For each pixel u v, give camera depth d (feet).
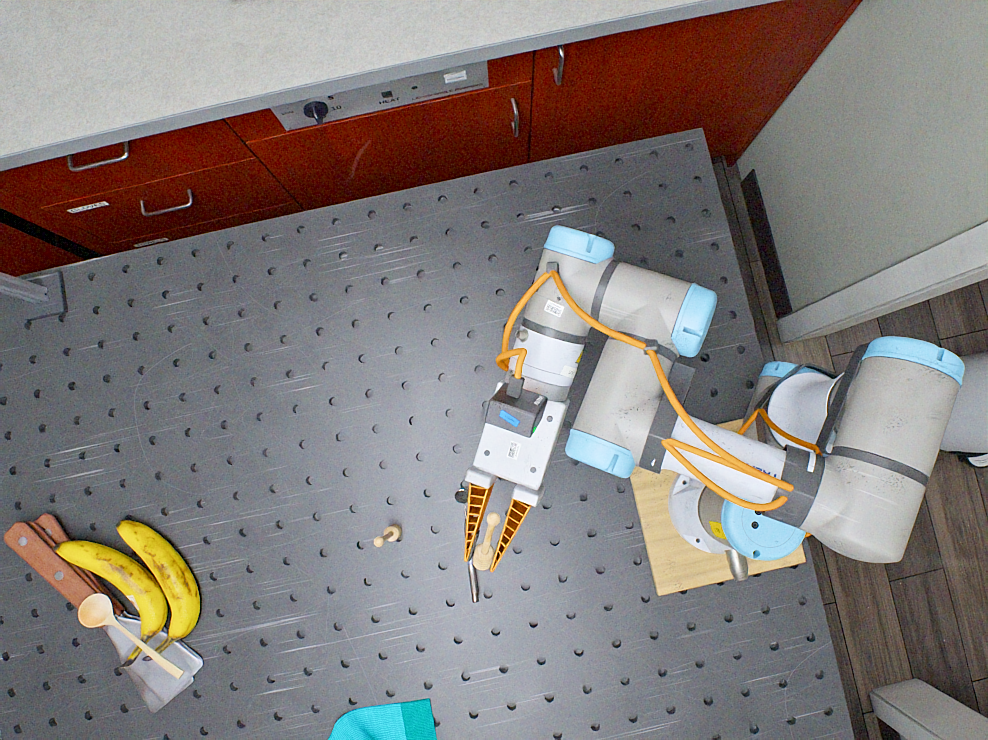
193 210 4.761
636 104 4.661
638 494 3.133
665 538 3.112
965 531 6.012
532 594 3.129
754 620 3.108
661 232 3.291
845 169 4.599
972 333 6.187
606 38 3.769
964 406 5.333
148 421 3.222
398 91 3.833
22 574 3.156
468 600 3.129
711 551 3.009
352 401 3.224
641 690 3.082
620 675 3.090
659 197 3.308
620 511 3.162
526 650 3.104
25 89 3.351
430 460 3.193
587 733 3.065
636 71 4.208
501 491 3.176
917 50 3.632
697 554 3.103
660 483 3.137
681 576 3.094
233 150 4.076
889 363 1.806
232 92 3.337
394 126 4.234
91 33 3.377
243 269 3.291
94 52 3.366
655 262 3.277
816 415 2.161
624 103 4.607
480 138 4.662
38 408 3.233
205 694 3.096
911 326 6.199
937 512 6.031
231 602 3.136
